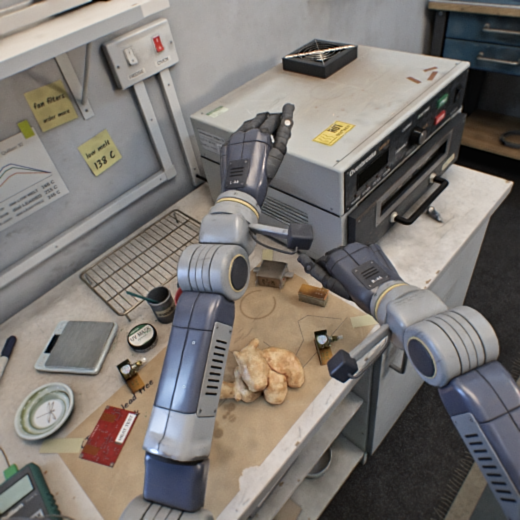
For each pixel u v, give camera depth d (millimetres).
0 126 732
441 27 1598
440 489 1220
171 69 925
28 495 589
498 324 1561
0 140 741
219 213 510
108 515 580
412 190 835
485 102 2234
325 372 681
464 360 395
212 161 887
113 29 587
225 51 1010
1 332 848
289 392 667
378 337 469
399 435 1340
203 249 485
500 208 1981
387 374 933
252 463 600
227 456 612
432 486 1228
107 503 591
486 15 1471
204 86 1008
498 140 2008
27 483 601
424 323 418
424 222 888
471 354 396
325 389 663
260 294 815
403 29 1540
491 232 1884
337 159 661
